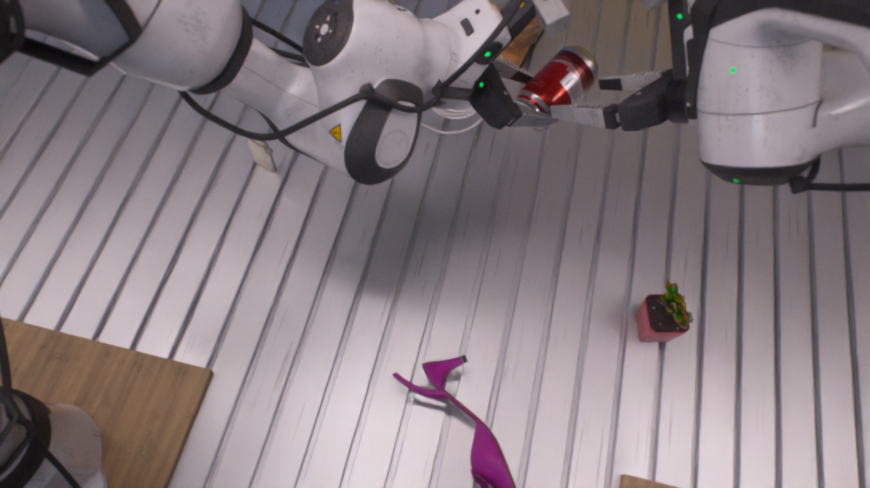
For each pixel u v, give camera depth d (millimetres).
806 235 1029
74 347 874
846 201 1063
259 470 840
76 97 1089
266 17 1181
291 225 991
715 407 896
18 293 919
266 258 963
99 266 944
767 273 994
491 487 833
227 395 869
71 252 952
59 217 977
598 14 1244
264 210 1000
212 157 1039
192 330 908
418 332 923
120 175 1015
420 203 1021
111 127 1055
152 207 993
